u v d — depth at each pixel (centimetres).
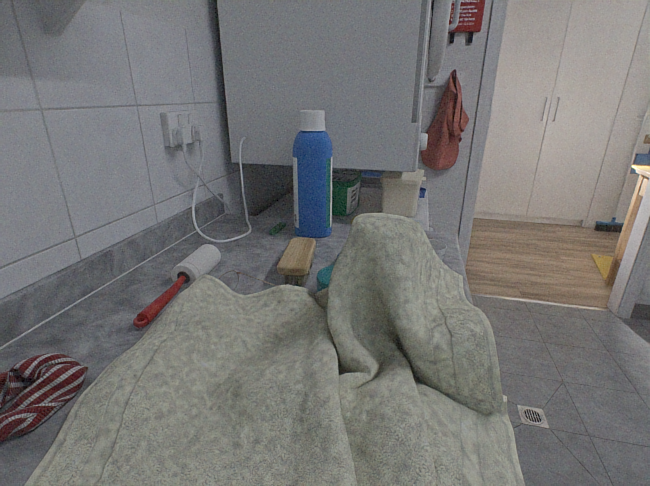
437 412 36.6
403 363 41.4
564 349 192.3
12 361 48.1
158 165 79.7
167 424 38.2
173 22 80.5
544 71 329.8
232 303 59.8
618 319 218.4
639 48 309.0
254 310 58.9
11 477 33.7
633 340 199.8
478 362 37.7
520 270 278.2
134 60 70.4
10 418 36.6
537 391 165.0
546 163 356.0
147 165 76.5
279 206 132.0
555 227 368.8
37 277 55.9
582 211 363.9
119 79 67.4
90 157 63.0
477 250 313.2
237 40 92.6
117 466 34.2
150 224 79.0
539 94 337.0
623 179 346.1
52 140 56.2
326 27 86.8
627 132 332.1
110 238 68.8
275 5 87.7
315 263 76.4
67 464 34.4
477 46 189.4
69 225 60.3
